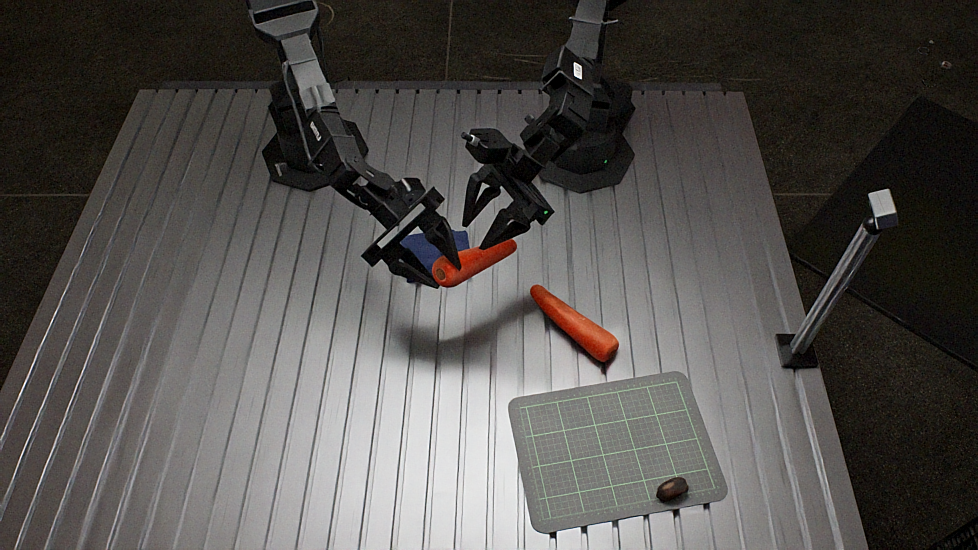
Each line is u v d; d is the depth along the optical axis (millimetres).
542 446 1138
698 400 1185
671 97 1625
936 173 2480
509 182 1035
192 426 1165
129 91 2799
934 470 1877
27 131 2672
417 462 1127
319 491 1100
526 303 1301
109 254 1389
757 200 1442
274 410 1181
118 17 3090
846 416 1971
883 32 2985
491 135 961
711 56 2894
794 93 2759
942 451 1908
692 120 1581
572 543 1052
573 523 1067
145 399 1193
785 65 2859
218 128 1578
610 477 1108
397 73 2845
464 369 1236
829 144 2595
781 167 2528
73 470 1122
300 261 1361
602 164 1468
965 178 2465
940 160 2517
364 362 1232
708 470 1113
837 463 1119
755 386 1199
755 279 1328
